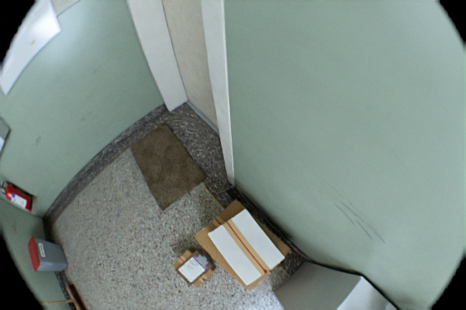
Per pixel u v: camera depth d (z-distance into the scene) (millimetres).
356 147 173
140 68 962
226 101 390
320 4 94
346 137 180
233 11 181
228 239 600
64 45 359
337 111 170
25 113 289
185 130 1303
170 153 1177
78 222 807
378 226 189
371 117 132
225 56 275
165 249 818
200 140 1249
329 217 324
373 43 82
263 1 137
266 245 583
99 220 860
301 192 372
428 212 83
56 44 298
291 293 542
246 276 512
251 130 391
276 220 744
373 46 84
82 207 890
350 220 258
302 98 206
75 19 304
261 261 546
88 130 899
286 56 179
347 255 340
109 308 448
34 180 503
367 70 106
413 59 54
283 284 692
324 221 355
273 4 132
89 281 536
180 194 1005
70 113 680
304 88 192
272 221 828
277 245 651
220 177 1089
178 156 1157
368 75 108
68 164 847
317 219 382
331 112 179
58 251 520
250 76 265
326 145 220
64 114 635
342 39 107
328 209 310
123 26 620
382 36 69
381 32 67
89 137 940
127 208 943
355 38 94
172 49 989
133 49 807
